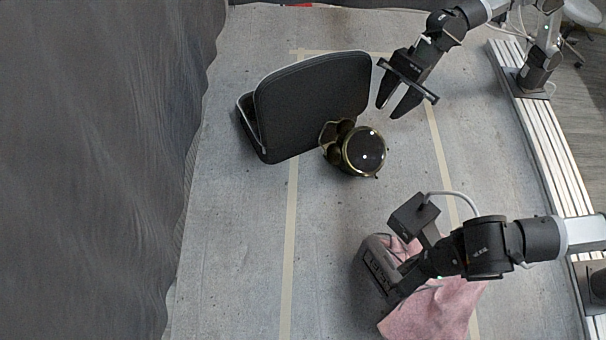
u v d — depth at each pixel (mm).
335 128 848
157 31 639
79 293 388
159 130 681
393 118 779
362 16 1223
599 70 2499
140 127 570
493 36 1213
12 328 268
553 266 768
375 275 735
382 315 711
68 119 361
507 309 716
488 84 1075
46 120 323
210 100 993
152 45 627
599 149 2060
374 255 676
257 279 742
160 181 680
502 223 414
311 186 863
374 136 843
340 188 863
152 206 659
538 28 845
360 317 708
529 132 929
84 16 378
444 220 827
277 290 732
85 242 420
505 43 1137
